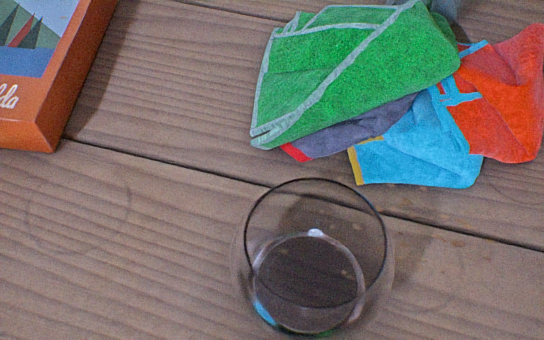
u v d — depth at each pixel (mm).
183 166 428
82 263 375
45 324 351
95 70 475
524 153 421
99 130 439
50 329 349
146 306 358
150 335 348
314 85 425
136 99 457
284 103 429
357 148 418
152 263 375
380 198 406
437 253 381
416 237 388
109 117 446
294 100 425
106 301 360
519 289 367
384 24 398
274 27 507
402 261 378
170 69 477
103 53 487
